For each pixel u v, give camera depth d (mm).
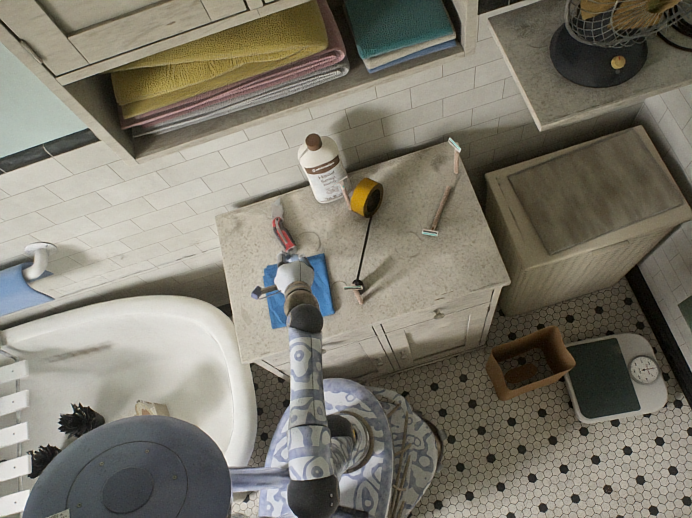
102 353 1940
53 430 2020
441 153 1431
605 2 823
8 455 2014
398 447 1697
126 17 690
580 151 1556
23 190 1229
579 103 1011
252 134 1261
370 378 1966
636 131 1556
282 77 886
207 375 1988
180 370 2015
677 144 1479
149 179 1313
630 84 1008
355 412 1506
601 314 1991
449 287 1298
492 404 1942
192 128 943
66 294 1731
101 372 2040
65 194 1281
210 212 1515
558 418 1890
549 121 1008
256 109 934
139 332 1834
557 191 1523
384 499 1423
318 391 1030
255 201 1524
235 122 932
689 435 1803
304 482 959
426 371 2022
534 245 1486
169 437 845
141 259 1653
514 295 1790
